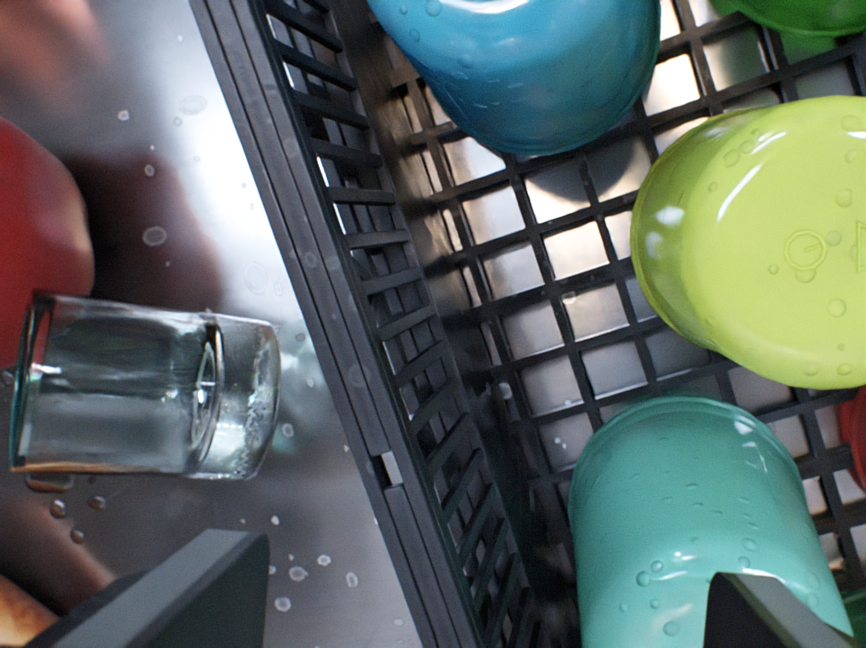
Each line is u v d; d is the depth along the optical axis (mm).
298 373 265
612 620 158
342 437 266
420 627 159
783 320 143
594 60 164
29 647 57
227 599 81
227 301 265
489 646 165
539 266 240
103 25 258
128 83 259
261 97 149
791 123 139
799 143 138
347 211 190
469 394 213
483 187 247
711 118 223
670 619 154
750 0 211
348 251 157
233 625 84
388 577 271
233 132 256
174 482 278
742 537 156
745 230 142
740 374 243
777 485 191
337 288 152
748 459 198
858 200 138
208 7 148
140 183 264
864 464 226
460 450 212
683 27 231
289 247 152
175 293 268
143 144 262
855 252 140
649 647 156
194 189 261
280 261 260
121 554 286
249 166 151
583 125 212
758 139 141
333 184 190
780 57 221
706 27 222
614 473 206
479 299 252
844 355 142
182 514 280
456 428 193
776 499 180
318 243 151
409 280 193
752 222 141
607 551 172
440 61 150
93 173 266
